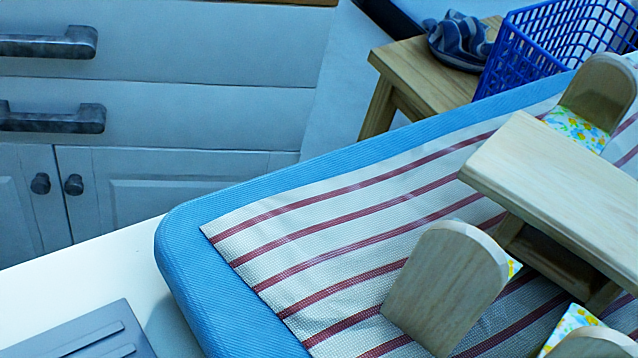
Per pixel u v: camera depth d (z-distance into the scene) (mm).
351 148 400
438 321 289
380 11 2087
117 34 762
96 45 743
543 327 323
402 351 306
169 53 787
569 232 288
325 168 386
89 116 829
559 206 296
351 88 1872
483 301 261
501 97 448
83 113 832
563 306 333
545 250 328
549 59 915
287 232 348
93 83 820
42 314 355
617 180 313
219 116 877
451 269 264
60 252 383
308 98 859
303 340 305
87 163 938
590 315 282
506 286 338
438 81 1207
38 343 339
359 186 376
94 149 915
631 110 454
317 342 305
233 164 955
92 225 1060
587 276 319
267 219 353
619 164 412
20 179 968
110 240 393
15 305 357
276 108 870
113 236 395
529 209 297
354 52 1993
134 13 740
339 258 340
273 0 736
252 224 349
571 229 288
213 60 799
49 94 831
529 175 308
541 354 268
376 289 329
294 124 897
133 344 344
